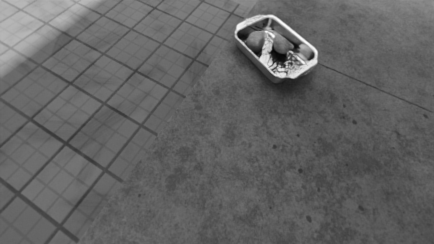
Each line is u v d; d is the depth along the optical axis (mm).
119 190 610
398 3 1115
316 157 687
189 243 556
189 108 750
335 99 800
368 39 969
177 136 697
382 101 806
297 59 872
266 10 1033
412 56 931
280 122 741
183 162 657
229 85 807
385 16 1057
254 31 926
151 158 658
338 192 637
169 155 666
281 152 689
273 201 616
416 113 788
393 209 622
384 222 604
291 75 732
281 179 647
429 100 820
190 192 617
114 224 568
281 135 718
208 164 658
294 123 742
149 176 632
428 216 617
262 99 784
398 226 601
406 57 926
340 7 1074
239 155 677
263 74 841
